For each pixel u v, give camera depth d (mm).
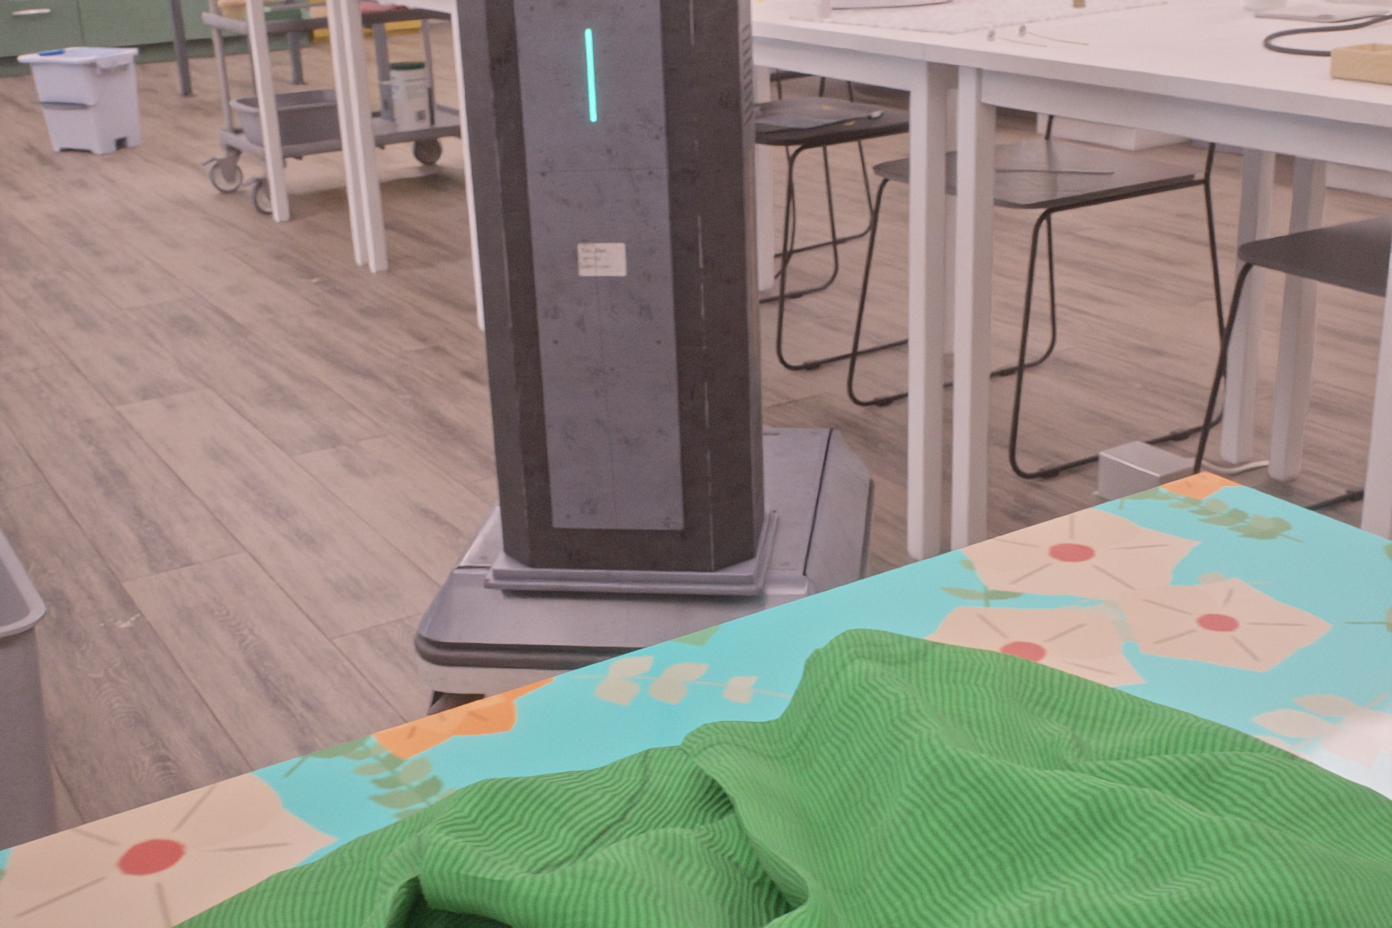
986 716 451
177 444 2996
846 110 3413
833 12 2445
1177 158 5169
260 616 2314
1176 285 3776
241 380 3343
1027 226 4374
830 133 3179
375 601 2347
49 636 2277
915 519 2394
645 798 467
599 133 1576
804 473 2032
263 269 4216
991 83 2070
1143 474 2513
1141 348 3339
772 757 451
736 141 1599
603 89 1561
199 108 6875
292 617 2308
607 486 1703
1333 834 382
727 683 536
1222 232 4238
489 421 3056
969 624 569
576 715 519
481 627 1786
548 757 496
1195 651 545
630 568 1735
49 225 4805
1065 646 552
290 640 2241
